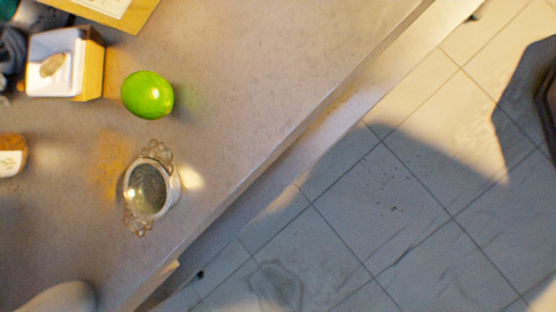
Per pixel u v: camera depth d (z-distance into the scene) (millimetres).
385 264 1080
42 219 488
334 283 1146
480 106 957
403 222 1054
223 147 359
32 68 413
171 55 379
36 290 509
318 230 1158
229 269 1298
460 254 995
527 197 919
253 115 345
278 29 330
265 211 1230
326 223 1147
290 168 951
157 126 391
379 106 1065
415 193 1037
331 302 1153
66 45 409
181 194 383
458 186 990
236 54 349
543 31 879
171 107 357
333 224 1138
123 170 415
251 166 348
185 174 379
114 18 355
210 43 360
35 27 404
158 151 392
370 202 1089
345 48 307
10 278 541
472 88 963
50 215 479
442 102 996
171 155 355
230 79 352
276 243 1219
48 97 414
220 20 354
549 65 880
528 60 900
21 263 521
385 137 1064
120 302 431
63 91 386
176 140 382
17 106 503
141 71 346
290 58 327
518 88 915
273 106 336
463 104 974
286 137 333
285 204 1199
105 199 430
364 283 1108
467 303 990
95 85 407
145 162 369
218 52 356
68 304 402
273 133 337
